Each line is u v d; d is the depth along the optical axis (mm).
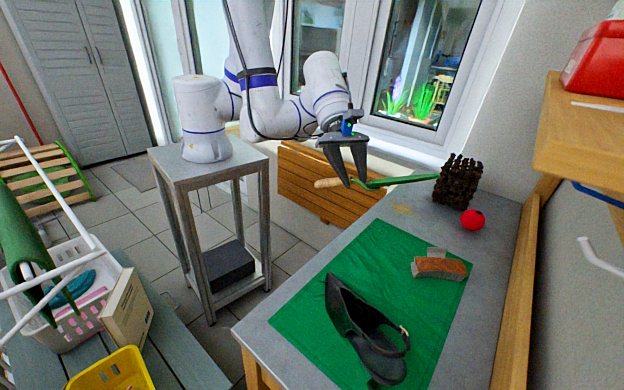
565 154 128
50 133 2460
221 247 1445
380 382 323
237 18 579
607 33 261
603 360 284
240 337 436
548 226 689
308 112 703
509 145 900
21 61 2152
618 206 298
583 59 283
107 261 927
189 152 951
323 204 1491
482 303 529
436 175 492
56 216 1845
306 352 422
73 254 942
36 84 2267
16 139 675
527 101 826
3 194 469
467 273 595
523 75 809
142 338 781
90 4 2115
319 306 495
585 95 285
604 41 265
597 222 446
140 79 2617
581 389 294
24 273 335
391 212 785
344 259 603
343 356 421
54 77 2123
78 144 2411
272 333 445
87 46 2201
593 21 683
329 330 456
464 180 805
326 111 614
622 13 526
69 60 2149
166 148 1056
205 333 1283
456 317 498
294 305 493
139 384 699
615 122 174
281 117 666
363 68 1196
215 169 933
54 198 2039
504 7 829
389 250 641
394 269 589
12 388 922
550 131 143
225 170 947
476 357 436
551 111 192
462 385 399
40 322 800
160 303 907
